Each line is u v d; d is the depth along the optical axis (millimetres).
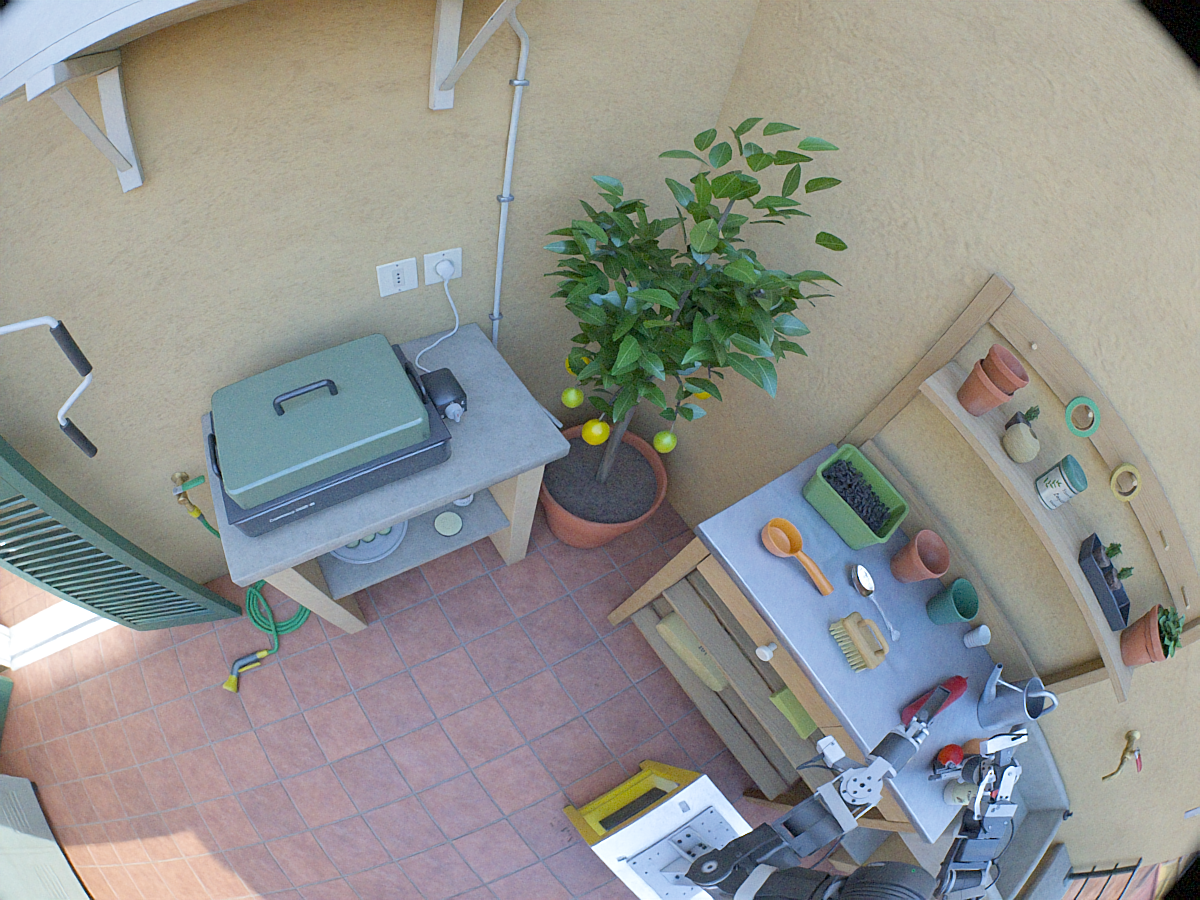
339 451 673
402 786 1096
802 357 1036
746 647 1040
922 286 695
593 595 1569
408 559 1159
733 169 920
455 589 1504
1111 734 408
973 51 311
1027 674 627
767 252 976
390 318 955
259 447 648
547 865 1007
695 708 1380
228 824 849
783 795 1035
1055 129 290
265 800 949
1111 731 411
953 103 424
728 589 851
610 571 1631
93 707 898
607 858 725
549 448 924
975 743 559
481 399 969
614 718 1331
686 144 906
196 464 926
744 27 619
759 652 778
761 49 647
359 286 837
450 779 1140
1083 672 501
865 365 894
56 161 242
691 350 702
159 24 154
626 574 1631
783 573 787
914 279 703
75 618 1057
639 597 1226
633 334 794
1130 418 395
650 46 621
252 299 709
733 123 839
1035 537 638
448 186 748
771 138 788
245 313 722
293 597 919
